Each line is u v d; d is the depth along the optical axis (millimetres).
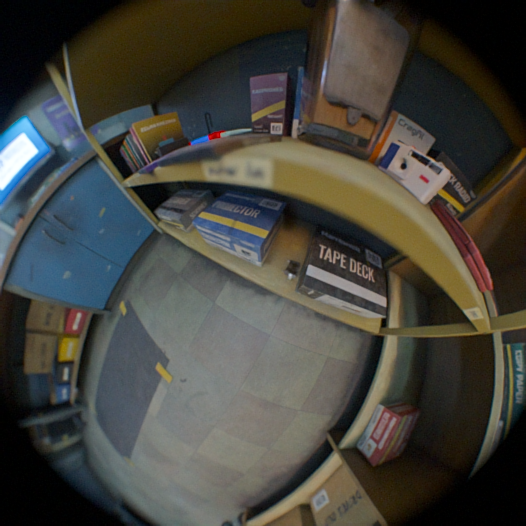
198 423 167
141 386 194
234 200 400
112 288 371
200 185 625
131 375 206
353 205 54
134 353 282
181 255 595
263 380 318
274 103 120
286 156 51
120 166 330
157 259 582
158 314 421
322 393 268
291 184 65
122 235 388
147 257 590
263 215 353
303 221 538
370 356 320
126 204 344
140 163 168
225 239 350
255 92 99
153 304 443
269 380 318
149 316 408
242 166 66
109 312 341
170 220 467
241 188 536
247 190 534
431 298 272
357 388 248
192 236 496
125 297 435
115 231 334
